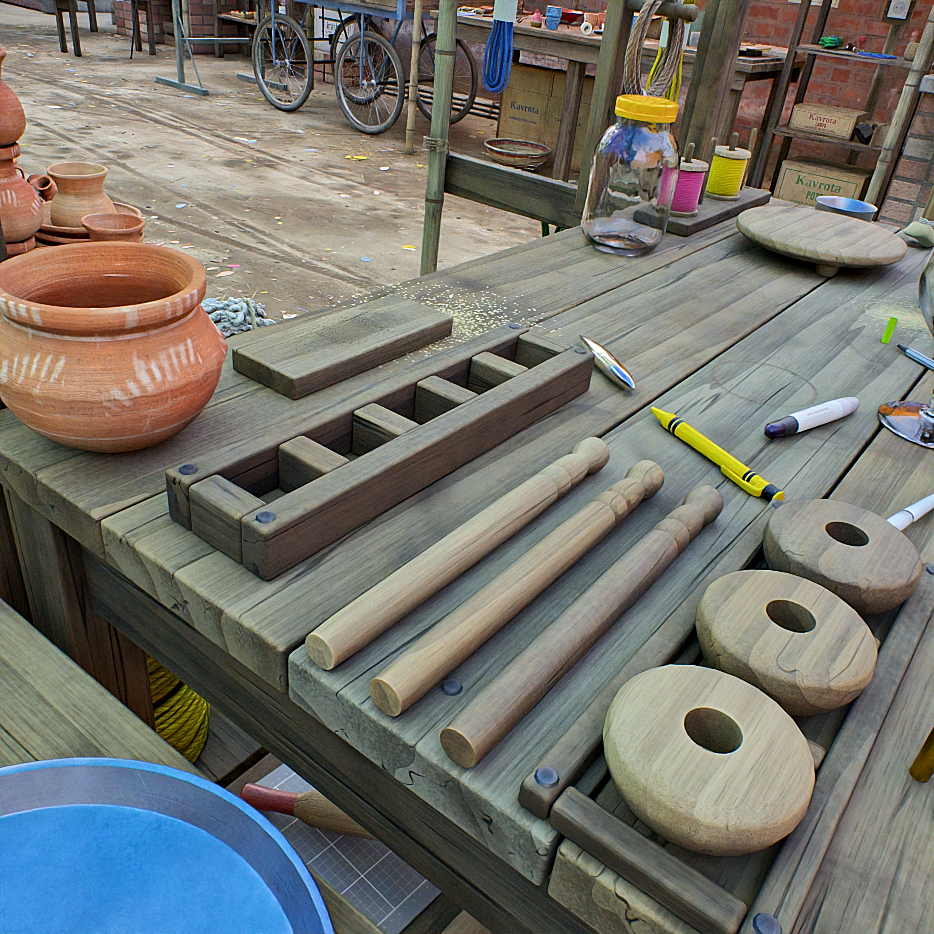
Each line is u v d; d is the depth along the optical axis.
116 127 4.948
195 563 0.485
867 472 0.657
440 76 1.669
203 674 0.569
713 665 0.427
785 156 4.417
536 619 0.474
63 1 6.800
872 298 1.031
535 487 0.547
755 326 0.910
